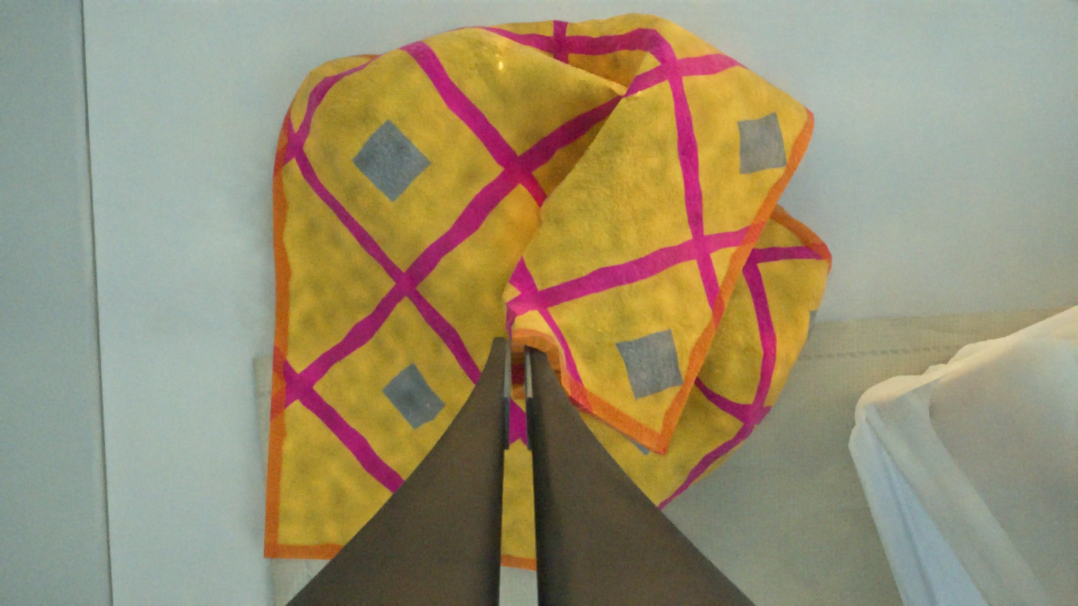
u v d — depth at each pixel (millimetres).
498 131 201
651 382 195
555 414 140
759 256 227
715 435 218
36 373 217
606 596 86
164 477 225
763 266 226
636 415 192
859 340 244
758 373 215
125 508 224
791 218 229
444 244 198
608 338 192
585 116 204
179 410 223
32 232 213
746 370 214
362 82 190
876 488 198
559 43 217
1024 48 244
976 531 171
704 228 205
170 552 227
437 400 217
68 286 216
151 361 221
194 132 216
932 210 246
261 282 223
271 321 224
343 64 207
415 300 209
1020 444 160
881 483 199
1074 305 255
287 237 217
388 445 225
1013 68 244
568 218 189
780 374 219
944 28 240
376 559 93
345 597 86
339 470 224
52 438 219
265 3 215
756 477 246
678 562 93
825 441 247
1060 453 152
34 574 222
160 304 220
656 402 196
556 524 102
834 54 237
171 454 224
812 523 250
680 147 196
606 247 192
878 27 238
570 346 189
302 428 222
